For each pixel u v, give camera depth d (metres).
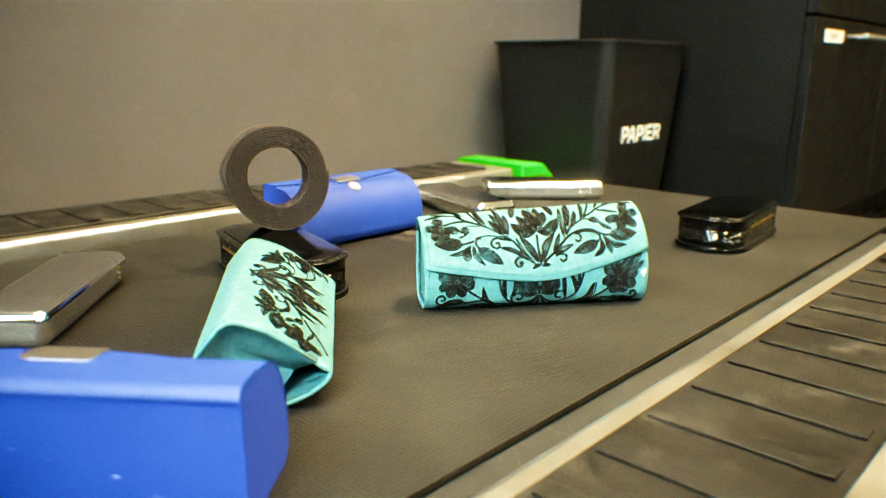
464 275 0.527
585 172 1.299
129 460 0.276
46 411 0.274
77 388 0.270
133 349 0.459
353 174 0.778
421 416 0.376
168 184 0.987
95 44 0.888
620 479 0.291
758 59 1.369
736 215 0.719
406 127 1.287
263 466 0.297
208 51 0.995
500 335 0.490
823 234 0.800
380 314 0.528
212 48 0.998
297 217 0.639
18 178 0.852
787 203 1.380
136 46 0.924
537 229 0.545
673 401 0.360
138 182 0.956
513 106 1.368
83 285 0.513
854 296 0.525
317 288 0.490
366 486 0.313
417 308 0.542
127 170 0.943
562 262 0.538
